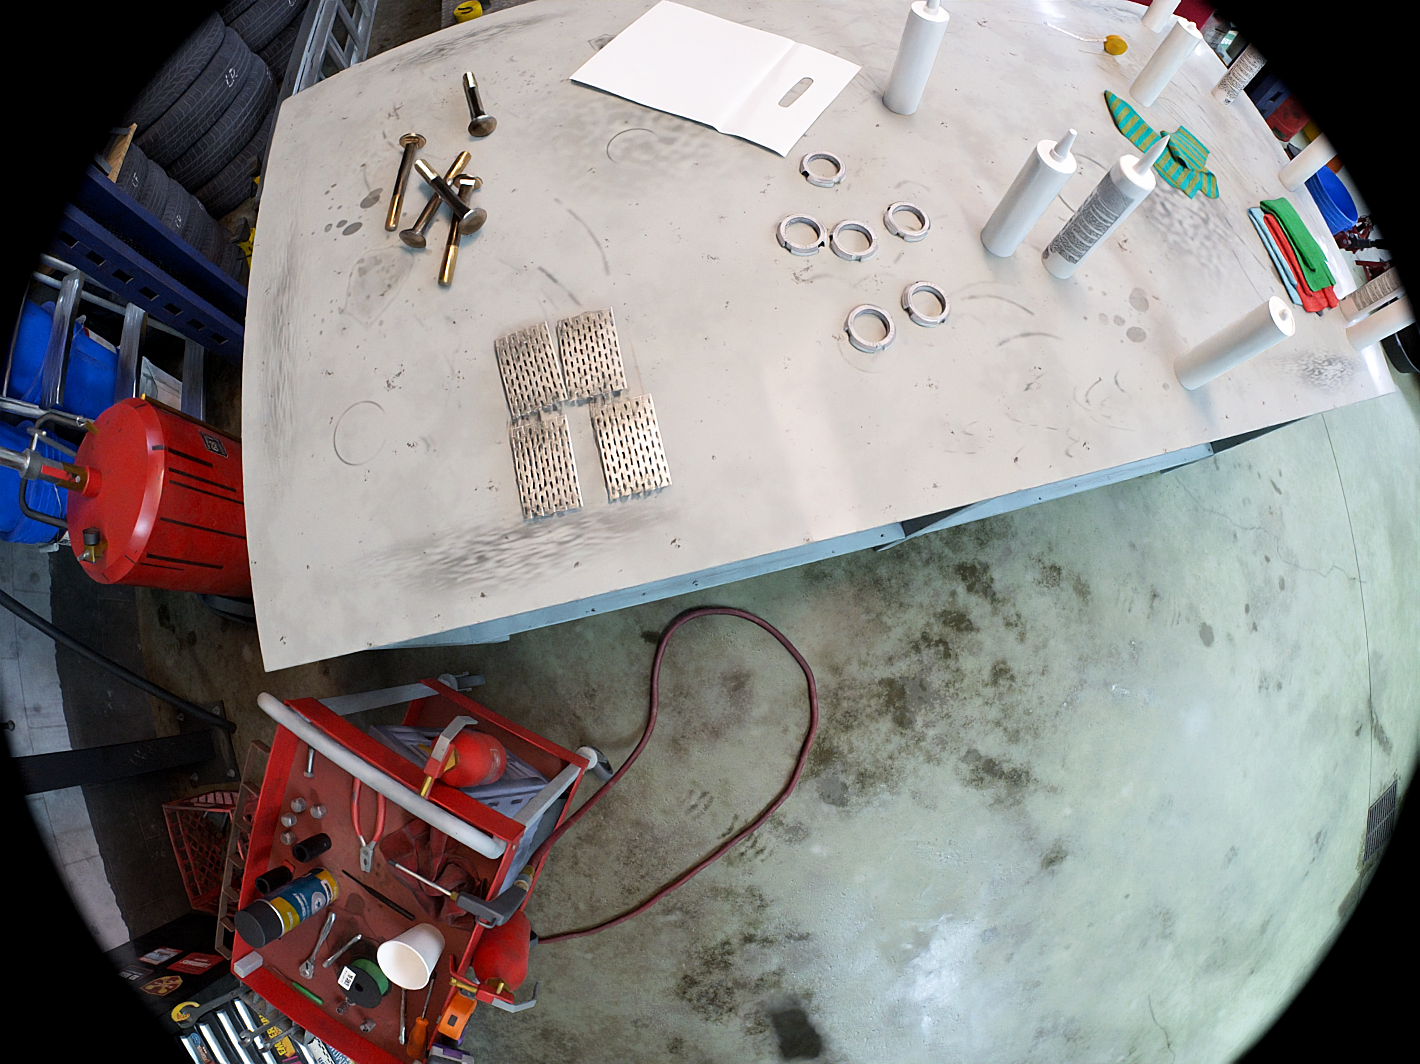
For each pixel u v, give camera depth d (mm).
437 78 770
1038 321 714
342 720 880
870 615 1588
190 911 1366
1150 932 1460
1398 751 1495
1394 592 1581
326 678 1566
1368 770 1494
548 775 1372
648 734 1531
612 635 1583
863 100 756
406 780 809
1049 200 589
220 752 1524
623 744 1551
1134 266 728
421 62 778
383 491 690
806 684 1568
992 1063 1415
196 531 1009
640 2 787
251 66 1380
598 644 1580
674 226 727
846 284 717
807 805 1532
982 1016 1442
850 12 785
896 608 1589
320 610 673
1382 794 1475
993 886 1498
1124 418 700
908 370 705
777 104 746
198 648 1572
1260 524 1614
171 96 1118
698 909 1499
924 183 738
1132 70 788
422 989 831
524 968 839
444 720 1386
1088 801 1522
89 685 1264
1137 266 728
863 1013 1453
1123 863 1495
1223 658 1564
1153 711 1550
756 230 726
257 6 1396
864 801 1532
